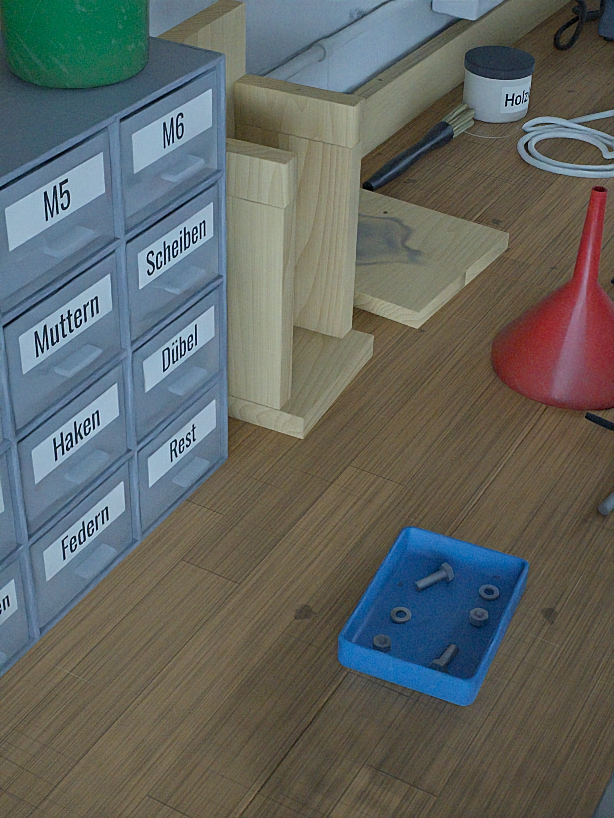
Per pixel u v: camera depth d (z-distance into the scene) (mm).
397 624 766
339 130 895
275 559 814
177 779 675
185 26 853
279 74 1127
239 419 931
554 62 1516
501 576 800
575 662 749
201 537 828
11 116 655
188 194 745
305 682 732
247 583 795
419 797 670
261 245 844
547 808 666
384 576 788
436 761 689
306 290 976
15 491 688
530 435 925
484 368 992
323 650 752
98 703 715
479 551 798
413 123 1361
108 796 665
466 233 1135
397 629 763
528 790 675
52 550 735
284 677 734
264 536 831
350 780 677
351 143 896
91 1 654
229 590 790
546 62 1515
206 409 845
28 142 630
